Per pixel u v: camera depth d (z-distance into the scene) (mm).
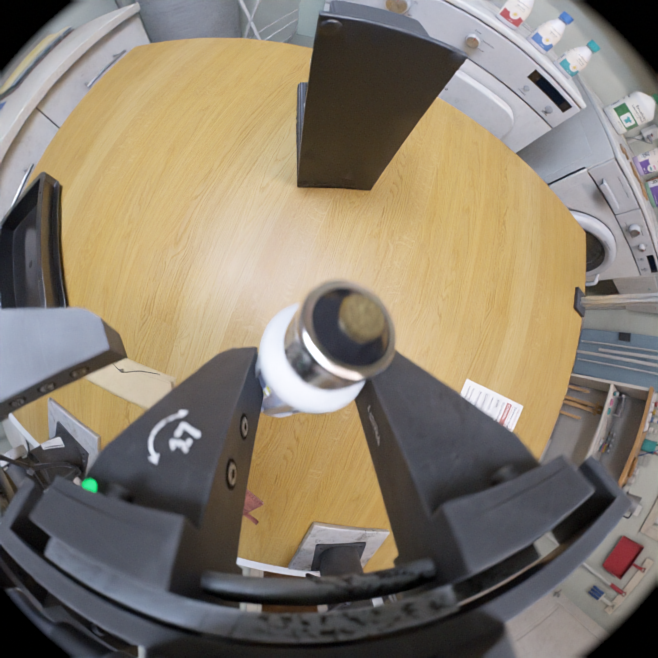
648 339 639
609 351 933
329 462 308
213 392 65
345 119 163
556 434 1256
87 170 226
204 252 274
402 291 314
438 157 318
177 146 256
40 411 224
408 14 202
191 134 258
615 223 392
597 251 595
